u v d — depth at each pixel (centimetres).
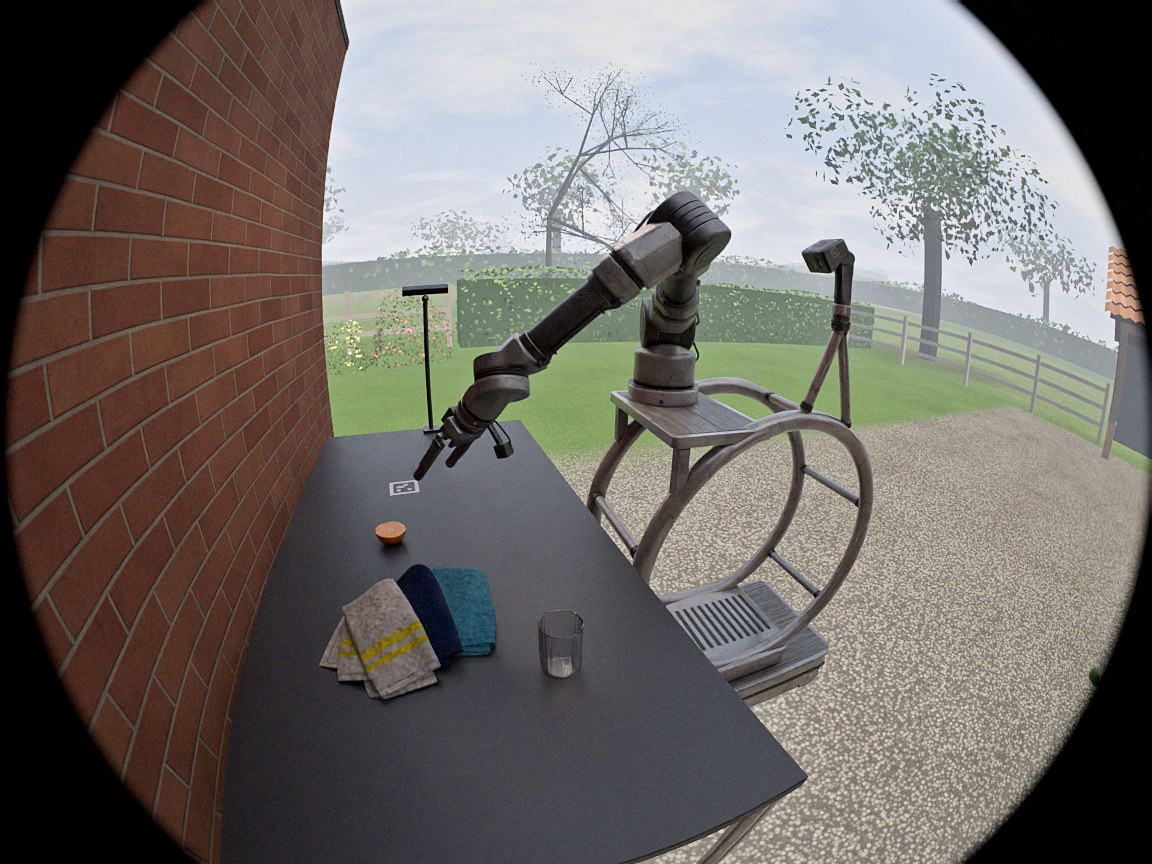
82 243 23.7
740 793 42.4
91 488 30.5
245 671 54.1
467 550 98.5
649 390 110.5
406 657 62.1
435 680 61.1
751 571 157.6
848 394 100.6
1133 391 362.9
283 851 25.7
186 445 62.4
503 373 71.1
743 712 56.3
